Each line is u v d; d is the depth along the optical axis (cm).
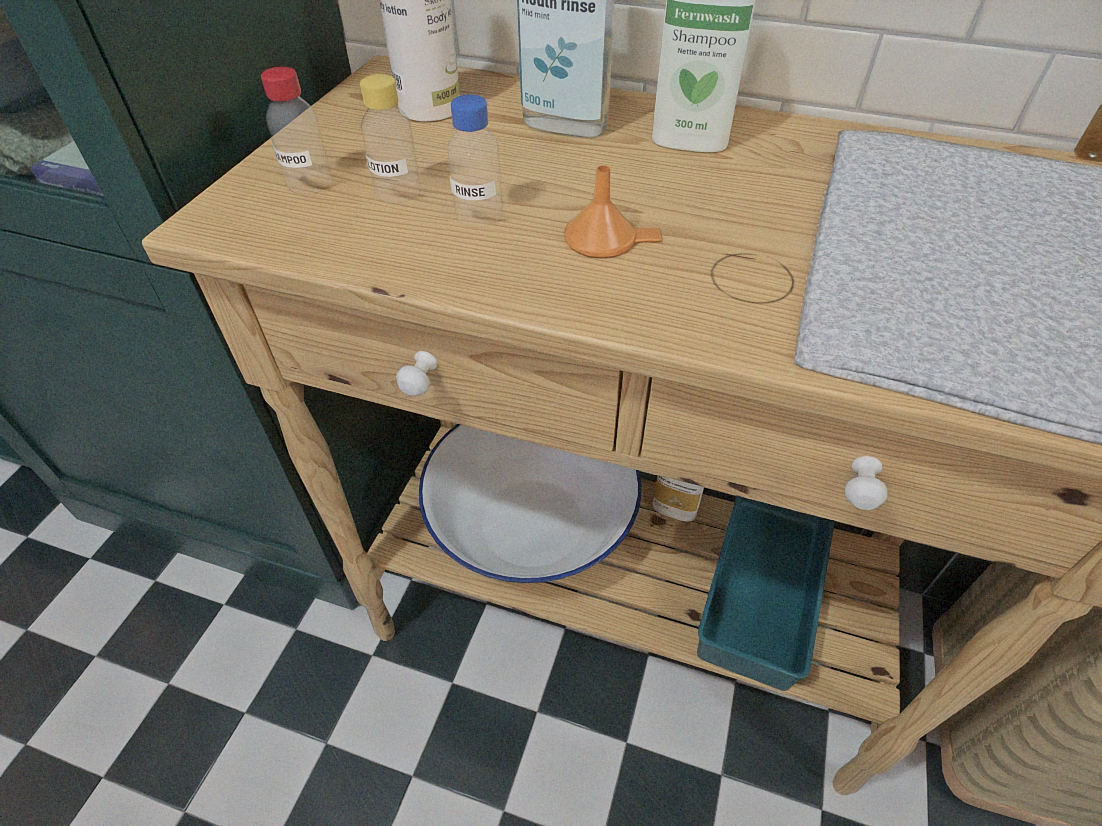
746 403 53.3
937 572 121.8
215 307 65.4
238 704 114.7
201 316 74.7
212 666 119.0
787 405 48.5
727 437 56.7
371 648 121.1
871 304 51.2
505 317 51.8
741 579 106.1
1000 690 94.9
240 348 69.0
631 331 50.7
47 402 105.2
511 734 111.5
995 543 55.7
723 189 63.8
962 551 57.9
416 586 129.0
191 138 66.3
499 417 64.5
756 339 50.1
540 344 52.0
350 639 122.2
